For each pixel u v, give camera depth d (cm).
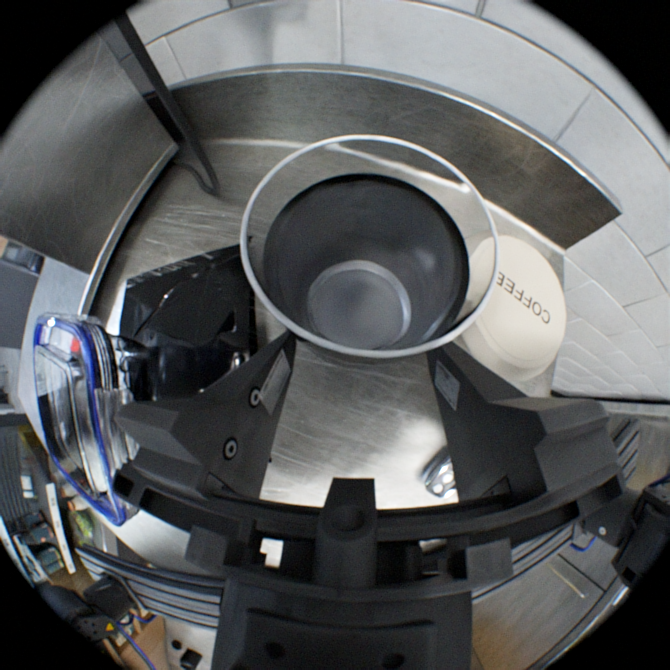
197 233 20.5
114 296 20.3
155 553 16.3
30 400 16.4
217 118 18.3
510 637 26.1
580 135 7.9
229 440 6.8
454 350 8.7
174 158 21.9
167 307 19.1
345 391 18.1
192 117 17.9
